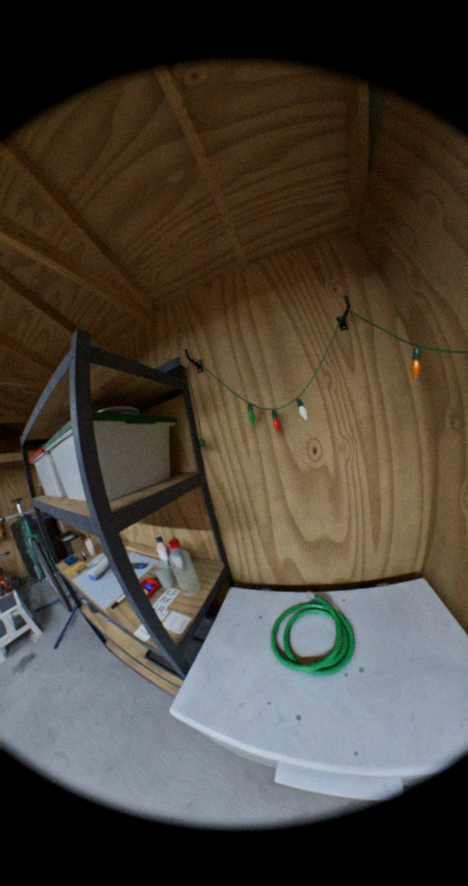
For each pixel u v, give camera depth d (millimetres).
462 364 222
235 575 698
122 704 337
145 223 381
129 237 416
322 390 514
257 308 554
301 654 275
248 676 241
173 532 799
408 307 327
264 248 538
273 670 248
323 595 453
